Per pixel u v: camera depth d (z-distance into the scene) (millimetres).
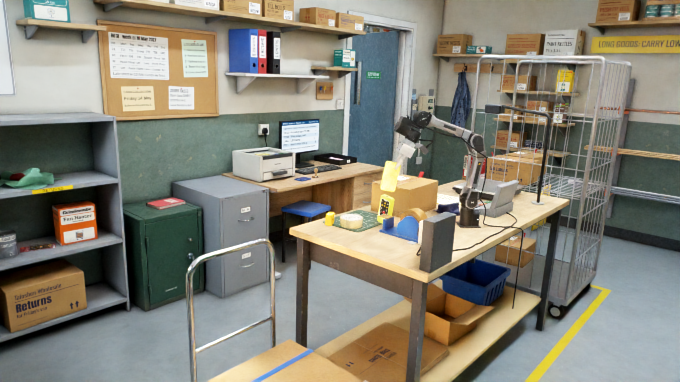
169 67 3332
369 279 1958
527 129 5382
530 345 2867
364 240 2017
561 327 3092
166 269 3145
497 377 2546
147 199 3404
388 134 5798
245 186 3478
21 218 2831
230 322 2999
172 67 3348
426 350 2331
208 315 3074
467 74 5757
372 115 6035
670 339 2996
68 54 2858
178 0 3042
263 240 1997
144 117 3258
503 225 2300
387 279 1894
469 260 2025
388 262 1794
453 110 5764
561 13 4969
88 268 3181
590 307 3382
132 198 3319
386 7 5006
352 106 6393
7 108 2679
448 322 2401
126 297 3060
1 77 2629
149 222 2992
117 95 3102
